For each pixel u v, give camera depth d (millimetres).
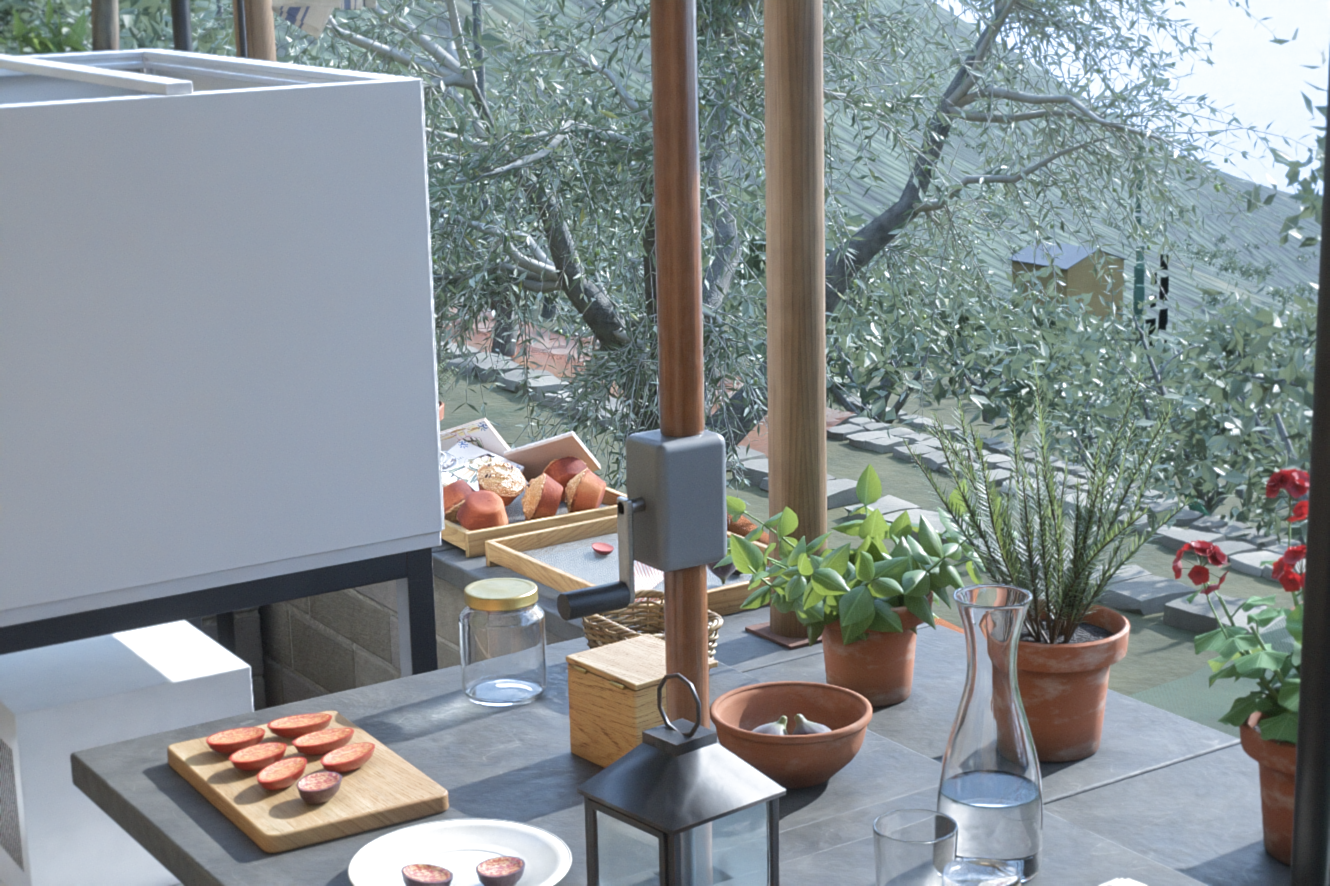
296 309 2972
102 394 2852
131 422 2880
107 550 2895
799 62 3201
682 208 1950
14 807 3254
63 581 2871
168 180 2845
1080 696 2876
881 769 2364
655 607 2771
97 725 3245
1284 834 2569
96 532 2883
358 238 3000
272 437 2988
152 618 2963
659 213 1958
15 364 2785
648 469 1989
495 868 2087
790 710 2413
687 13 1914
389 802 2256
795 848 2172
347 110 2957
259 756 2350
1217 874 2561
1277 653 2482
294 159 2930
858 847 2170
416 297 3063
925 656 3326
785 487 3353
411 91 3000
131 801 2327
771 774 2289
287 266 2953
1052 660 2835
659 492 1982
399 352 3065
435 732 2502
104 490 2878
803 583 2931
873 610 3035
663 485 1980
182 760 2383
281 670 4658
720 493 2014
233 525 2982
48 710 3200
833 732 2267
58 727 3213
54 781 3226
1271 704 2571
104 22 4737
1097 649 2840
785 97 3215
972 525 2976
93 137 2783
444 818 2263
